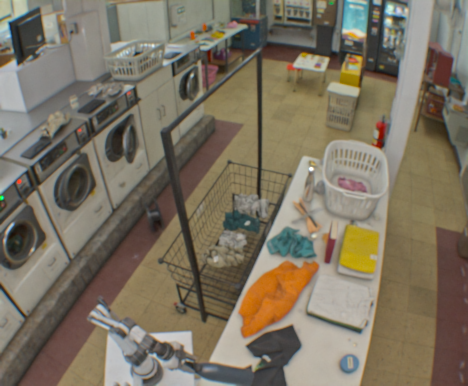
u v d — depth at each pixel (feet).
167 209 12.123
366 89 20.244
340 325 5.554
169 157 4.890
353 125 16.564
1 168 7.083
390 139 8.871
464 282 9.193
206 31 20.188
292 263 6.599
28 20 8.214
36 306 8.027
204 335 8.489
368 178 8.534
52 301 8.201
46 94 9.836
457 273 9.498
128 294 9.426
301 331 5.566
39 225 7.696
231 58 22.191
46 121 8.777
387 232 11.058
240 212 9.865
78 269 9.083
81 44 9.938
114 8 17.218
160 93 11.767
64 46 9.871
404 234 10.950
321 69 18.136
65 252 9.282
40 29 9.185
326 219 7.600
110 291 9.481
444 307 8.612
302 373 4.968
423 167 13.903
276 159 14.301
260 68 7.746
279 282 6.194
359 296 5.865
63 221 8.705
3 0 24.790
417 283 9.385
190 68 13.336
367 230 6.748
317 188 8.230
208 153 14.707
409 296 9.063
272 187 12.940
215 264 8.385
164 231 11.322
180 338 5.382
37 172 7.385
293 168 13.820
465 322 8.098
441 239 10.670
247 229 9.253
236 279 9.855
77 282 9.061
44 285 8.258
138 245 10.856
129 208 11.023
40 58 9.069
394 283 9.468
